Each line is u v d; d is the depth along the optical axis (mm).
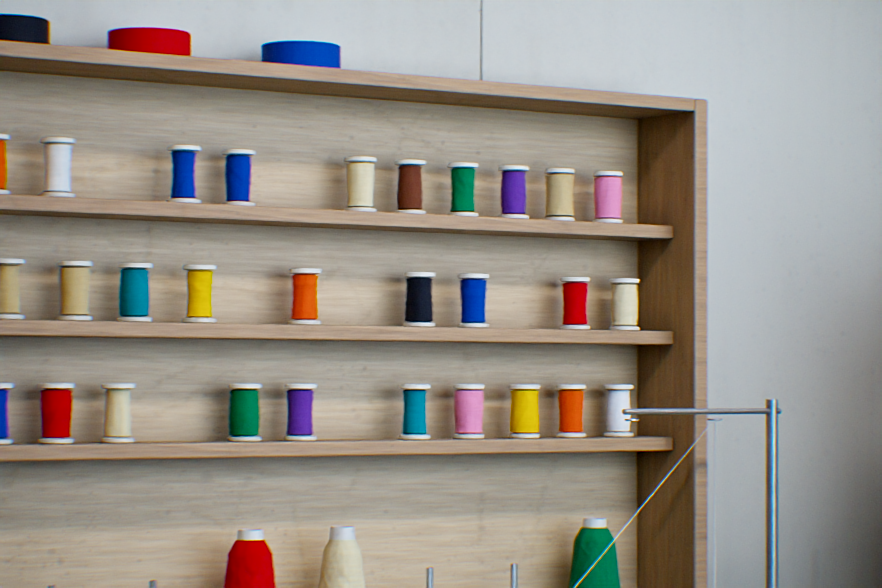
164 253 2336
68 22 2303
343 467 2437
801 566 2774
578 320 2542
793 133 2786
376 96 2442
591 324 2608
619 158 2634
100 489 2293
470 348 2523
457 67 2540
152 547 2321
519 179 2501
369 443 2380
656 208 2617
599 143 2620
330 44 2342
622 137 2637
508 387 2547
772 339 2761
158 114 2337
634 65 2665
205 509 2352
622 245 2633
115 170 2311
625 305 2573
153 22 2351
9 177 2252
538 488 2564
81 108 2294
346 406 2441
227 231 2374
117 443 2245
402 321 2479
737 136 2741
